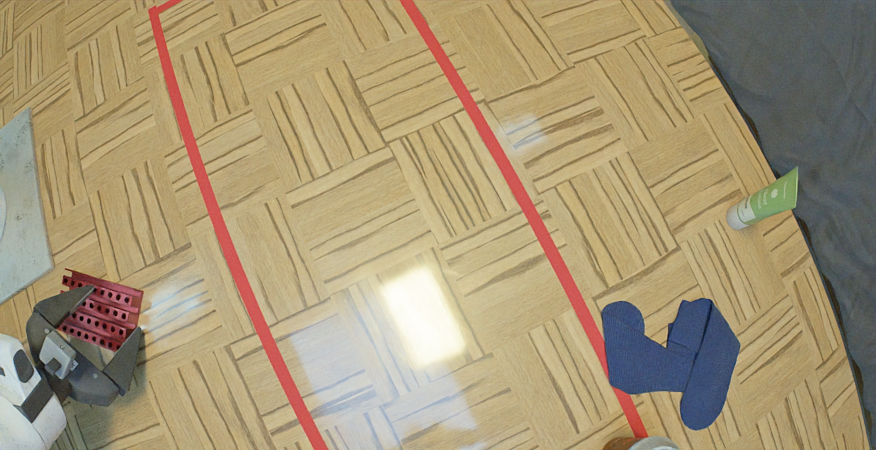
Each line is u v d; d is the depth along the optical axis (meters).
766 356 0.590
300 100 0.665
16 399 0.370
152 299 0.607
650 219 0.631
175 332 0.598
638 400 0.582
